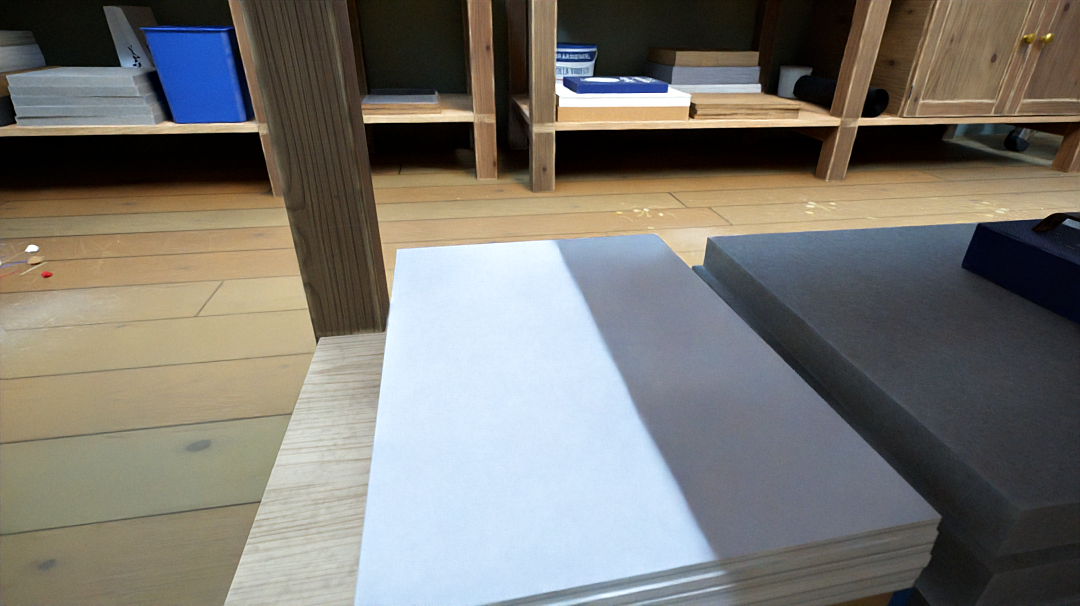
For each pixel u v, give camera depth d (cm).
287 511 37.0
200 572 56.0
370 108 170.7
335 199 50.3
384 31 207.0
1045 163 224.8
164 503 63.6
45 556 57.2
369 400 47.6
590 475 21.7
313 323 55.6
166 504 63.5
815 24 226.5
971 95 188.8
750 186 185.8
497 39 215.7
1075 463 25.7
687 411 25.3
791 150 236.5
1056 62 189.2
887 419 30.3
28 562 56.6
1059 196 182.8
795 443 23.6
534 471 21.9
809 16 229.8
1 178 176.0
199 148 213.1
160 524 61.0
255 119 161.0
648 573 18.0
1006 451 26.3
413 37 209.8
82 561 56.8
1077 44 187.6
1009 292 41.7
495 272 38.2
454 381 27.0
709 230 147.3
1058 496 23.9
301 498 38.0
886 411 30.3
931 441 27.5
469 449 22.9
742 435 24.0
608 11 218.8
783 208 165.4
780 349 39.5
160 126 150.2
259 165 196.6
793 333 38.5
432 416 24.7
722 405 25.8
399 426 24.0
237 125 153.7
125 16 168.6
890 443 30.2
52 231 137.0
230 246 130.9
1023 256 40.5
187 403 79.5
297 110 46.3
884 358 33.3
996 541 24.4
